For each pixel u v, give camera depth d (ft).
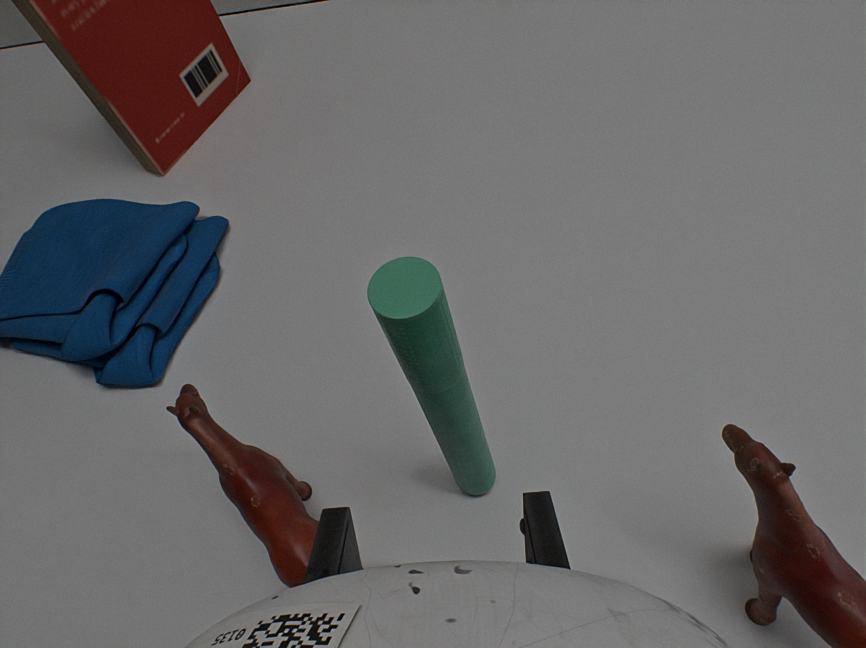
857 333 0.735
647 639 0.177
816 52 0.996
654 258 0.844
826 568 0.471
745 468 0.488
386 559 0.698
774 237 0.827
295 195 1.045
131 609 0.721
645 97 1.014
